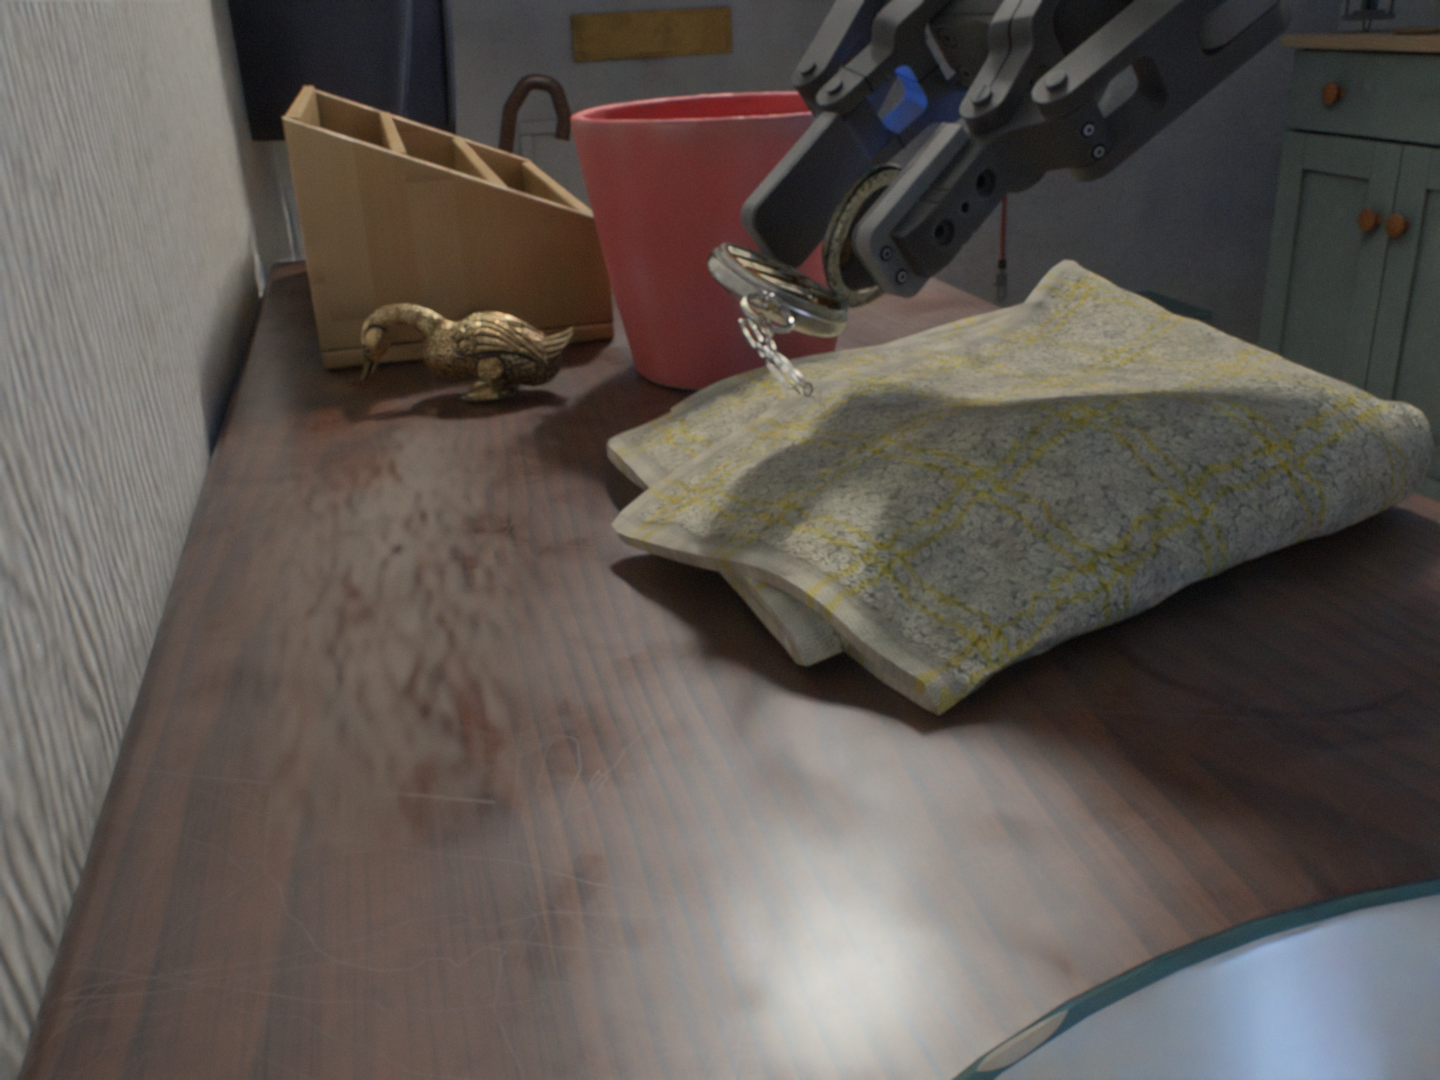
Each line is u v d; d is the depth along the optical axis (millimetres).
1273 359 349
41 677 226
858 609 265
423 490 381
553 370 467
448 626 297
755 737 247
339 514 368
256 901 207
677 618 296
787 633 270
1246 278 2865
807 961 189
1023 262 2711
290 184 1102
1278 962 118
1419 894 122
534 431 432
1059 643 271
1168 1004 114
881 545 277
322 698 268
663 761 240
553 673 274
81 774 241
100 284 316
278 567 334
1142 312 388
